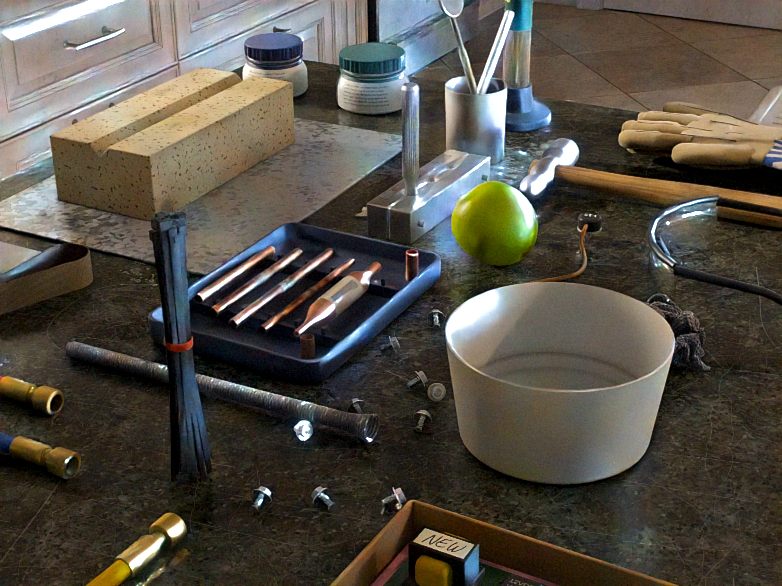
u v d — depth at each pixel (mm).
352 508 799
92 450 858
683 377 932
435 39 4426
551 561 720
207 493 815
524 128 1379
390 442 863
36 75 2829
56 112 2910
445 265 1098
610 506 798
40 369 952
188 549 766
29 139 2855
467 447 848
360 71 1413
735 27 5010
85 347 956
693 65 4593
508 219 1059
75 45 2872
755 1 4950
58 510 801
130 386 930
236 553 762
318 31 3819
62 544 771
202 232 1156
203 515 795
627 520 786
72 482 827
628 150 1303
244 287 1020
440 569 695
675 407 897
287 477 829
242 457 849
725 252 1115
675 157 1246
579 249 1123
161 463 844
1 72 2734
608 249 1122
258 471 835
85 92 2983
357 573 710
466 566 696
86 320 1018
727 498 804
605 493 810
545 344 913
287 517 792
